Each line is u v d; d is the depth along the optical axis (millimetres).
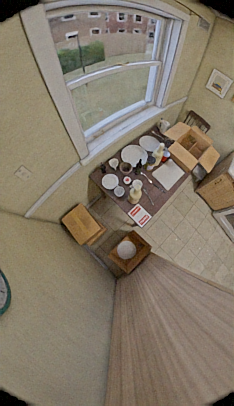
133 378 136
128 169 1188
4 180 500
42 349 172
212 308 255
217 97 876
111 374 181
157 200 1141
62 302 495
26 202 775
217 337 140
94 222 1320
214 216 1785
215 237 1771
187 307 355
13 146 422
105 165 1221
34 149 543
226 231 1709
